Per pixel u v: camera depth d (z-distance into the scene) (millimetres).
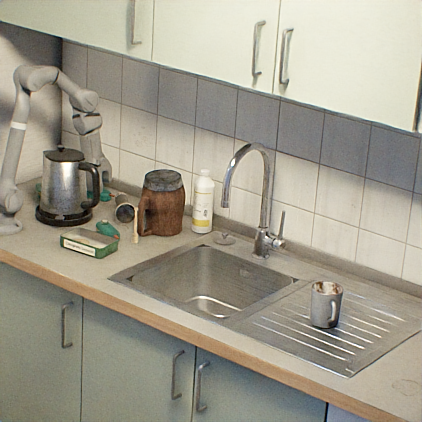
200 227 3580
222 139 3549
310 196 3406
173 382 3093
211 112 3546
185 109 3606
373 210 3285
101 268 3322
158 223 3533
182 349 3090
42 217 3582
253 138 3475
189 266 3488
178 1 3089
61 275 3273
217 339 2978
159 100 3661
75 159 3531
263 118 3431
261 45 2964
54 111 3946
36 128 3903
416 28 2682
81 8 3312
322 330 3053
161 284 3404
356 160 3272
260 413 2982
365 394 2771
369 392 2781
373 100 2807
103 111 3825
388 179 3225
